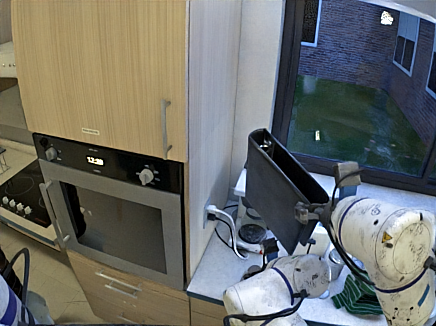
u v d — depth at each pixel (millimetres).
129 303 1379
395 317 364
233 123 1377
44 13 746
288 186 677
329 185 1476
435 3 902
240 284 597
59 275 2061
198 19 716
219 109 1085
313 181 671
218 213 1429
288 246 821
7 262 1227
